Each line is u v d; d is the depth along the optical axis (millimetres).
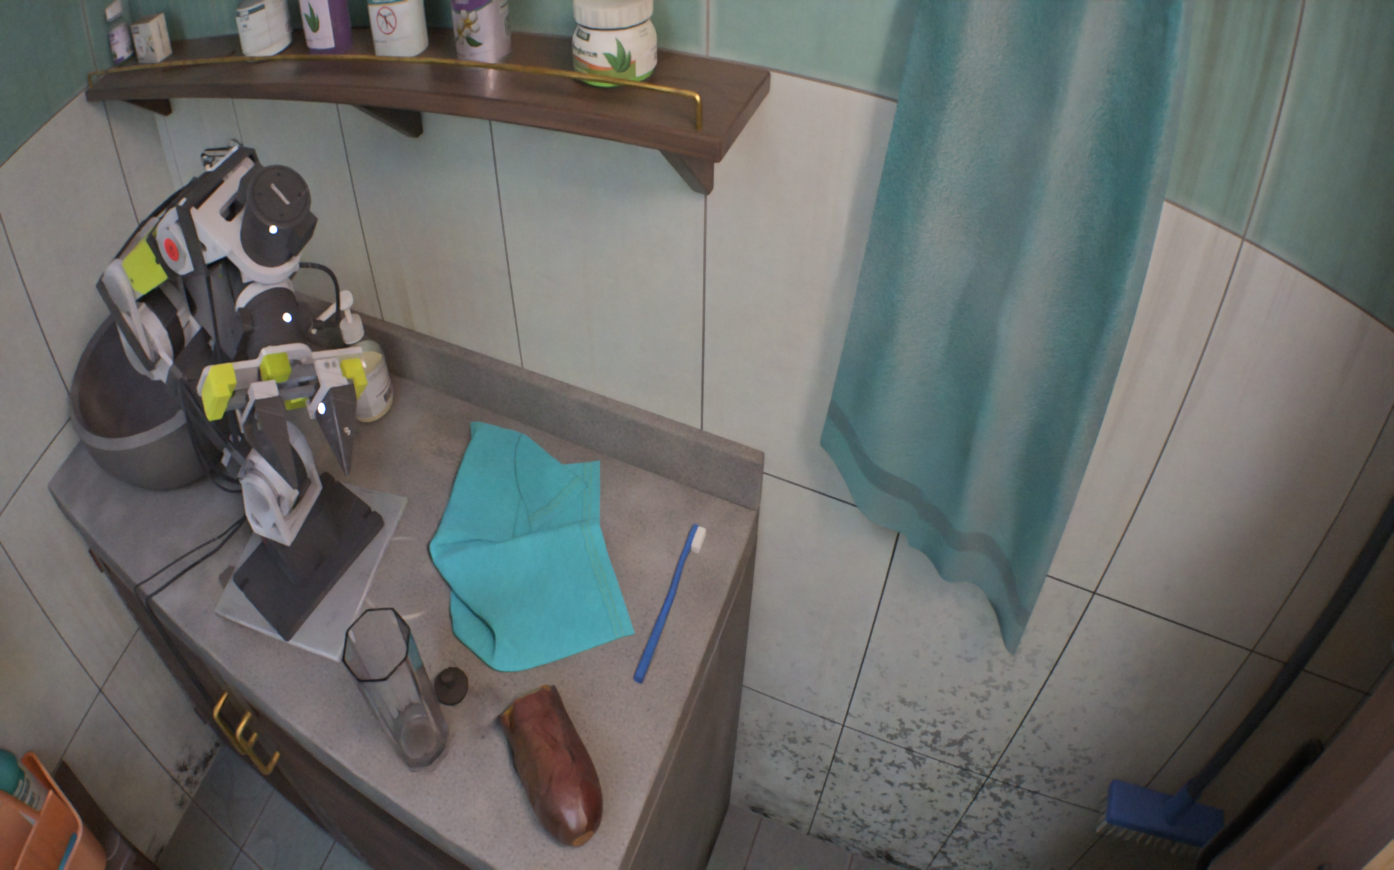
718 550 862
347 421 576
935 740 1043
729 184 682
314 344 1100
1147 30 403
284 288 563
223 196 526
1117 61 434
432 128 782
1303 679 672
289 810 1387
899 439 702
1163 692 795
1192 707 785
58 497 900
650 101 556
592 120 547
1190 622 718
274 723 818
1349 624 596
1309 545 583
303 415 1002
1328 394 495
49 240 836
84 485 915
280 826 1362
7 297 773
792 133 626
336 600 801
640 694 751
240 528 874
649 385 874
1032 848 1118
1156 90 411
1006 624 754
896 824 1236
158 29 781
